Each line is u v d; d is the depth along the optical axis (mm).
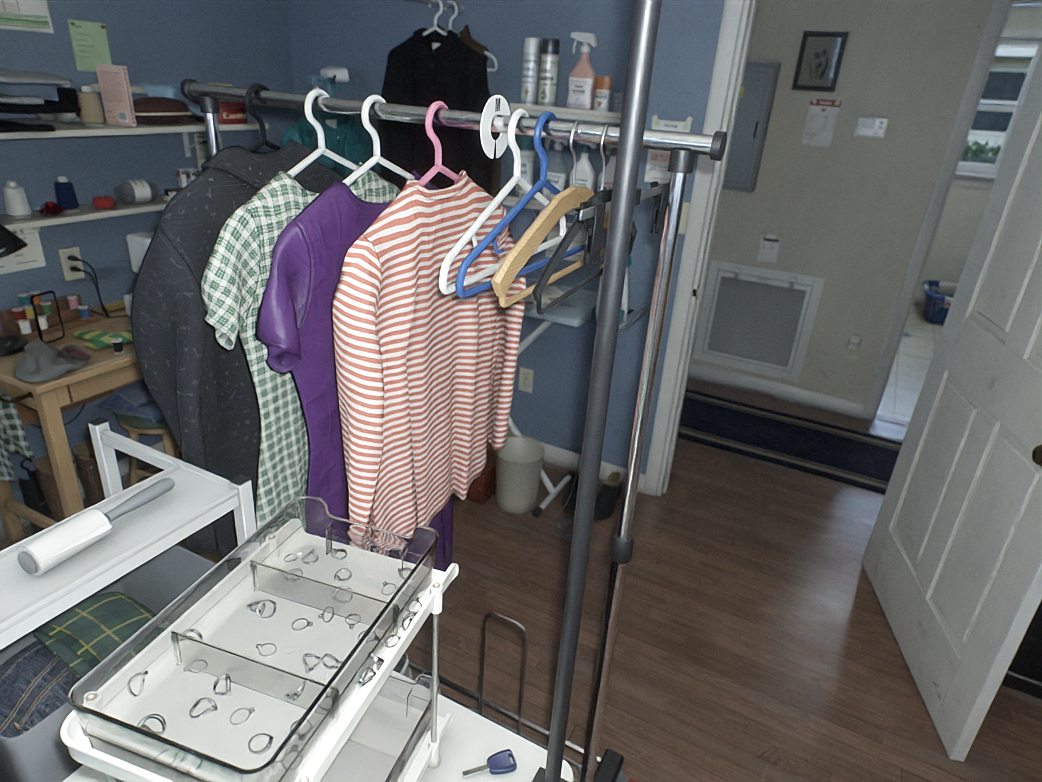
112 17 2422
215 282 1071
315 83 2741
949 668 1957
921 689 2097
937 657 2027
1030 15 5049
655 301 1000
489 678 2059
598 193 979
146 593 1400
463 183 1163
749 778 1821
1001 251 1974
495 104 1017
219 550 1391
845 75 3350
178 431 1318
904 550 2340
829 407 3915
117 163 2555
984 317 2029
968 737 1863
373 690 734
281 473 1315
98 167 2500
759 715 2002
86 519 998
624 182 608
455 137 2695
